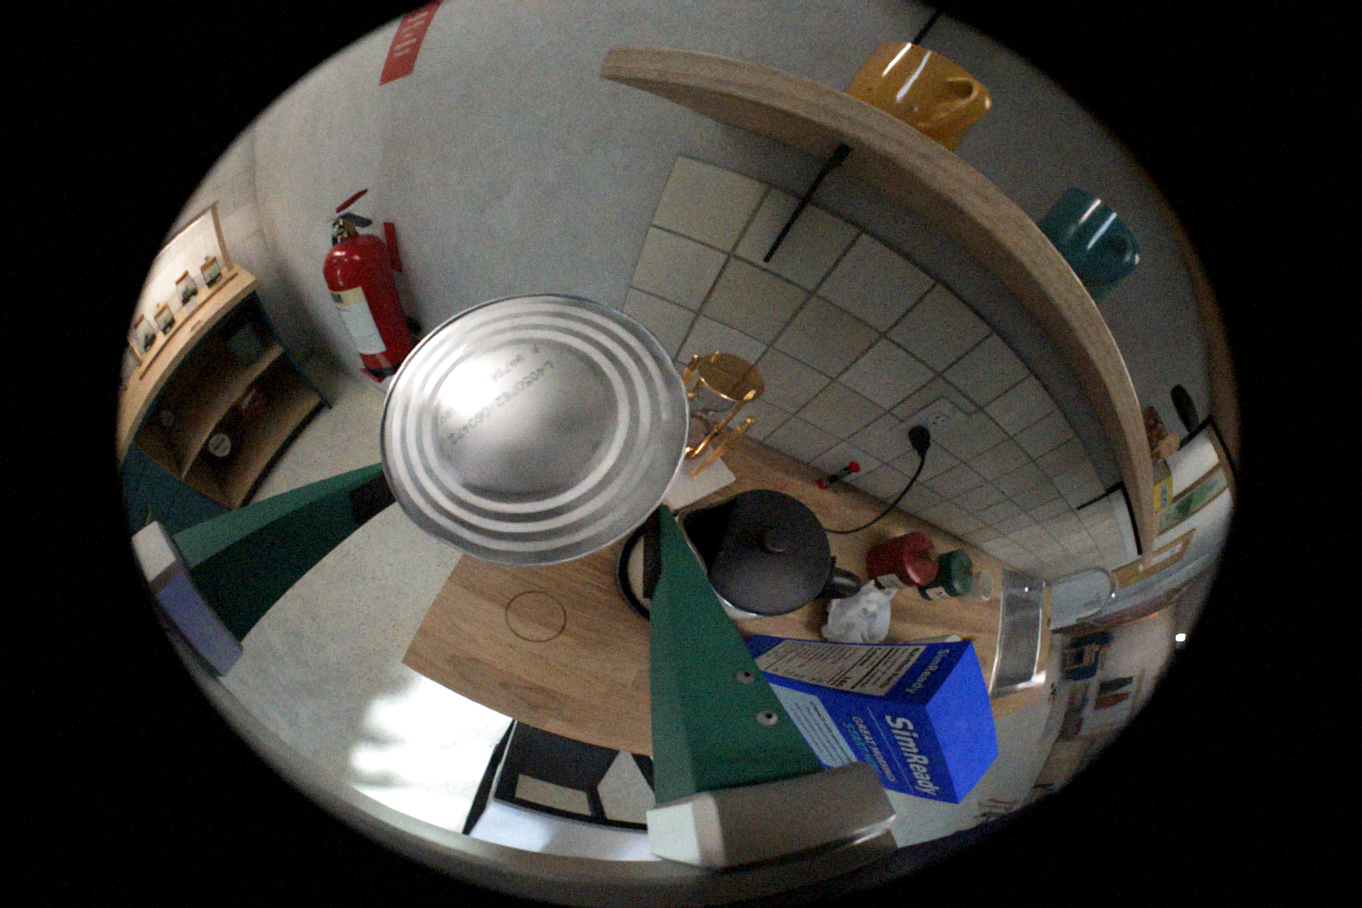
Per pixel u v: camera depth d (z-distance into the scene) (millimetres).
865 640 399
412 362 66
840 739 165
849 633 399
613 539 65
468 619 292
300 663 425
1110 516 321
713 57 52
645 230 330
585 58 127
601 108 194
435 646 256
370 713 468
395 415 62
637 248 355
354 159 221
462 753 530
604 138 230
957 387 342
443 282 489
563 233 357
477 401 66
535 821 141
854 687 162
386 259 399
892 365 361
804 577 225
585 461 68
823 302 332
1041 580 570
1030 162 84
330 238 419
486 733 635
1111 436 179
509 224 357
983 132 90
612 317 77
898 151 69
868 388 405
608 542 65
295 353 1020
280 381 904
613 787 609
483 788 307
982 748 72
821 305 336
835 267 291
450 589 305
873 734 133
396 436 61
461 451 63
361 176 264
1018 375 279
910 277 262
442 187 305
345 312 400
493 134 226
